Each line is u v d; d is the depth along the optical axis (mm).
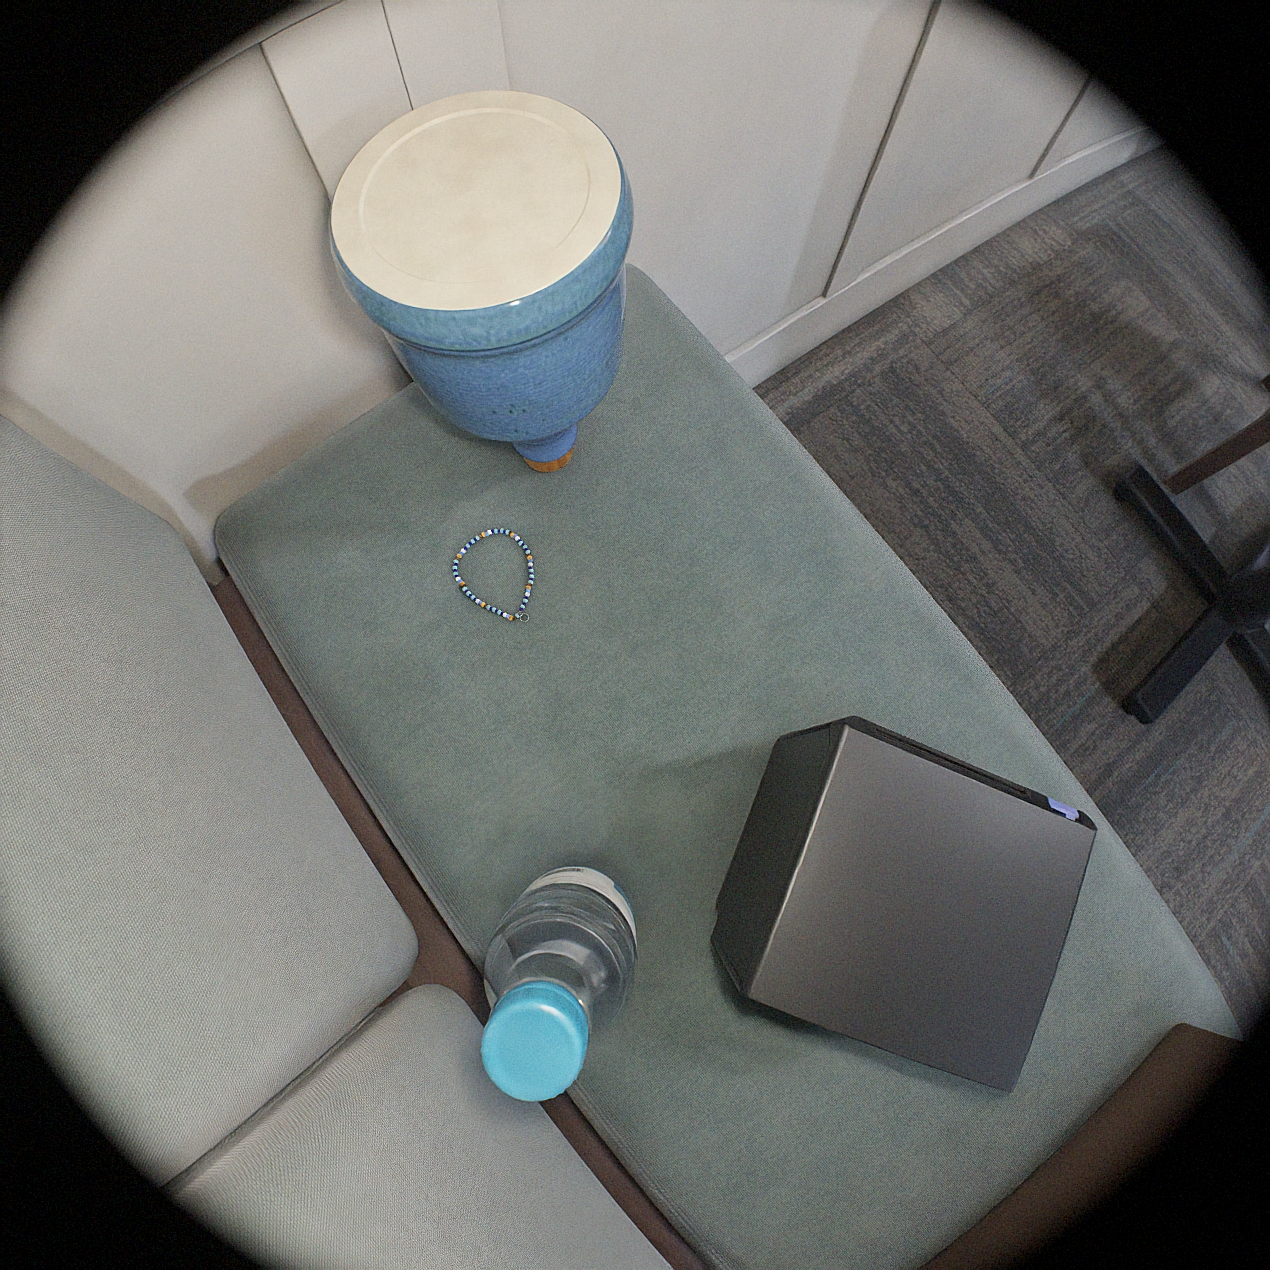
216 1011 177
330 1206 159
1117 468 972
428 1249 179
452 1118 250
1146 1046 360
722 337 802
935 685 409
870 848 262
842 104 540
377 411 444
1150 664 902
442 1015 310
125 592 286
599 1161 422
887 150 638
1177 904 827
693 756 396
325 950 256
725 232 614
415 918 455
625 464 437
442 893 379
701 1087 355
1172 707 889
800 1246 334
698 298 689
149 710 248
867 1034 246
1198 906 826
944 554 930
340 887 304
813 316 894
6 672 178
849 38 465
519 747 395
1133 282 1061
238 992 192
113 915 164
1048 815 266
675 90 423
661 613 415
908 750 272
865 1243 334
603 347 278
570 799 389
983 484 957
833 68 490
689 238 588
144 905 179
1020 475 962
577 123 232
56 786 173
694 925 375
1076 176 1049
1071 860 262
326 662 403
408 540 422
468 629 410
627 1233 303
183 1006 167
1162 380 1014
